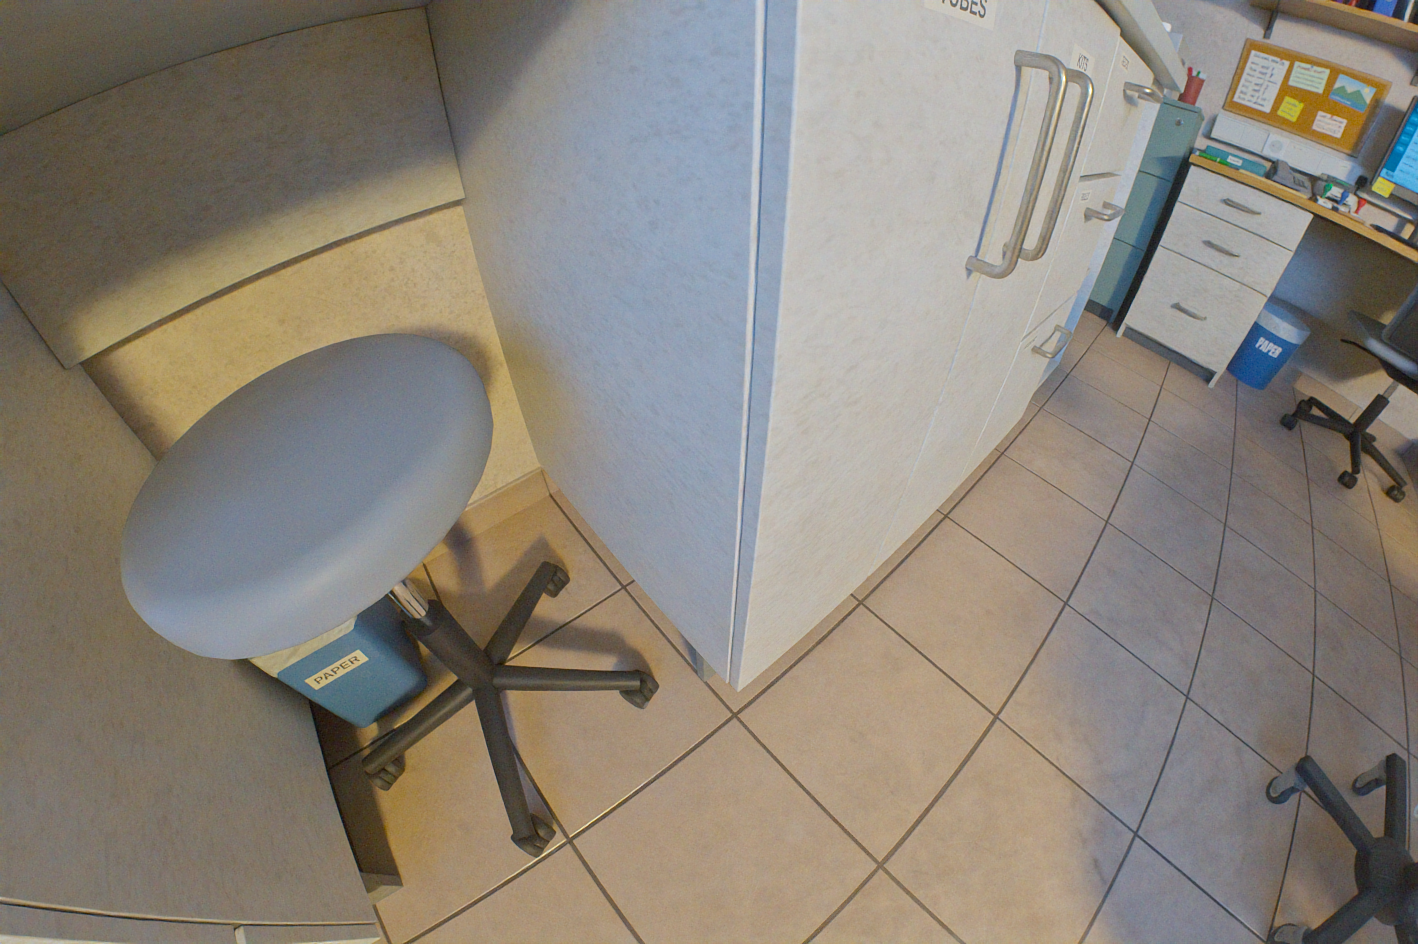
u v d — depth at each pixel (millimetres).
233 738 366
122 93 240
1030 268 480
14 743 138
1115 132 473
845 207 219
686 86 198
